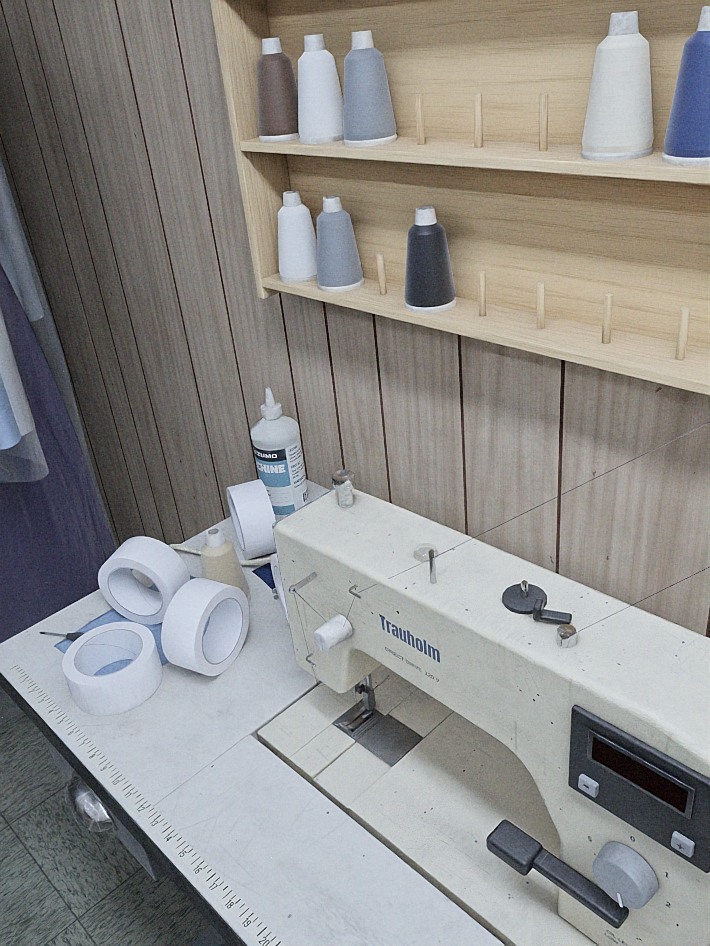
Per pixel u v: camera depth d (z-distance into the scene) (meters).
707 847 0.519
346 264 1.045
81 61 1.405
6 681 1.015
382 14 0.906
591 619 0.600
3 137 1.747
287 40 1.024
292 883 0.743
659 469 0.905
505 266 0.927
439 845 0.761
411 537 0.719
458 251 0.966
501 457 1.073
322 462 1.381
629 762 0.535
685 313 0.751
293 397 1.363
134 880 1.605
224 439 1.595
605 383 0.909
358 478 1.325
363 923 0.704
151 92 1.297
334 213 1.025
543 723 0.596
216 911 0.729
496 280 0.944
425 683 0.689
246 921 0.716
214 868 0.764
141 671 0.943
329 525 0.752
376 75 0.892
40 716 0.958
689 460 0.873
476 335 0.899
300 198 1.083
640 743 0.527
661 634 0.578
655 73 0.723
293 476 1.224
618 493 0.959
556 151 0.780
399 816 0.792
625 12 0.690
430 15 0.862
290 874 0.751
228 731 0.907
